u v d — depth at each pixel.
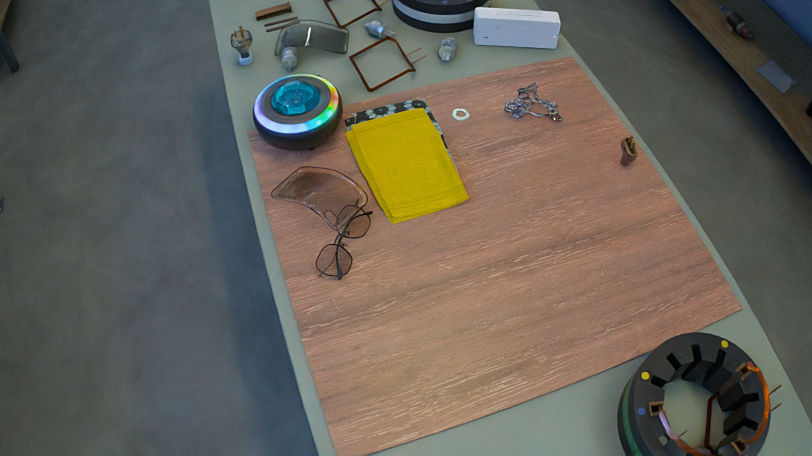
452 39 1.119
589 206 0.933
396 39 1.164
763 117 2.272
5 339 1.776
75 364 1.733
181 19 2.671
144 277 1.905
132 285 1.889
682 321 0.819
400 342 0.817
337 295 0.858
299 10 1.229
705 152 2.158
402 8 1.167
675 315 0.825
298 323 0.835
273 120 0.949
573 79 1.093
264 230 0.923
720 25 2.272
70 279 1.904
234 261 1.933
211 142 2.218
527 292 0.854
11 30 2.777
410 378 0.789
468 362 0.799
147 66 2.489
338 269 0.858
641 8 2.669
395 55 1.137
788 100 2.025
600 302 0.842
